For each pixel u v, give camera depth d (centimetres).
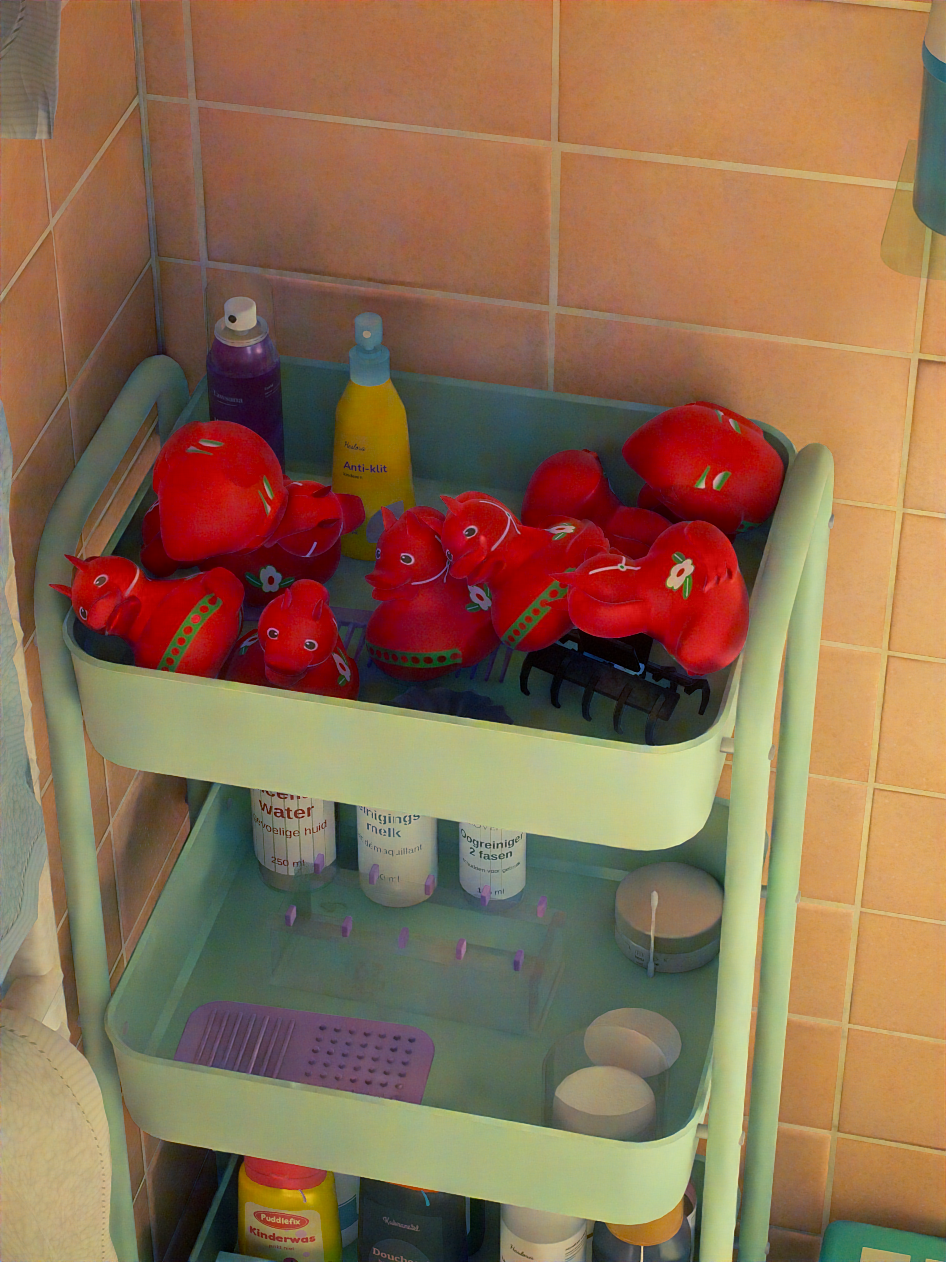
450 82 162.7
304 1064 178.8
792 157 160.5
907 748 182.7
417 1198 193.6
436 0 159.9
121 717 154.8
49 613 156.4
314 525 161.2
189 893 184.8
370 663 163.7
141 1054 169.8
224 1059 178.9
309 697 150.4
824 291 164.9
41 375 158.5
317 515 161.2
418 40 161.6
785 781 177.7
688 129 160.9
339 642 160.2
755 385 169.6
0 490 118.2
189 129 168.4
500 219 167.0
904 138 158.3
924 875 188.4
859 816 186.8
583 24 158.7
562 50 159.9
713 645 149.5
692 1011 182.7
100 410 168.7
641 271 167.0
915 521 172.6
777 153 160.6
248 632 160.4
